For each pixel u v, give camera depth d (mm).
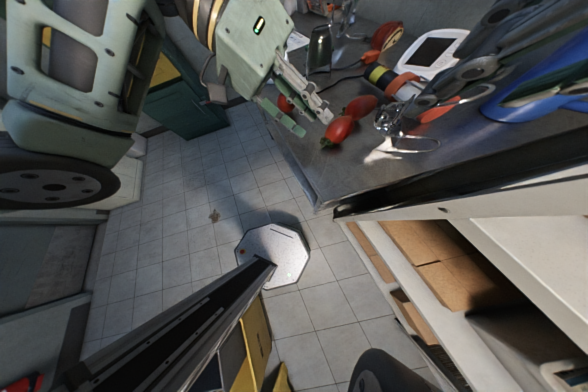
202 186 1427
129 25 109
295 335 814
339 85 386
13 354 820
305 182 951
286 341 810
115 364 197
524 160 341
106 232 1430
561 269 129
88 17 103
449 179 520
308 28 570
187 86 1197
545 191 101
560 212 99
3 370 781
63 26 98
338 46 469
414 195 711
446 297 385
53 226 1233
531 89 90
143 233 1331
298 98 237
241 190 1310
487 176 418
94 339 1026
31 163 120
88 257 1327
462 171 470
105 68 116
